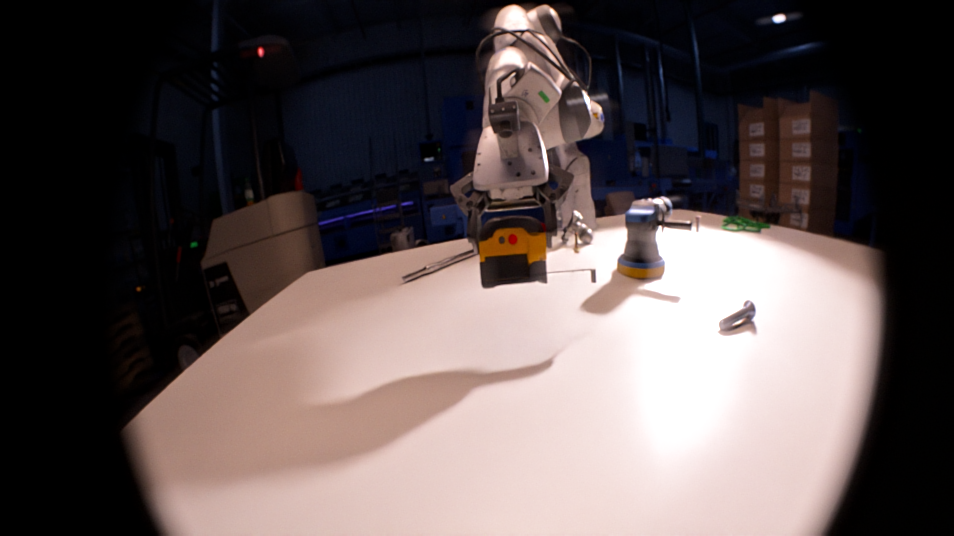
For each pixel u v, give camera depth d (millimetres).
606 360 271
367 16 5026
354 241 5901
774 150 1455
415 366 307
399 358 326
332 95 6204
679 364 239
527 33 509
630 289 429
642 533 115
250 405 240
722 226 775
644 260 470
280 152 1845
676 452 155
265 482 155
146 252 1261
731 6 4625
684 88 8939
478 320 401
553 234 317
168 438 168
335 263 5812
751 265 440
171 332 1361
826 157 1059
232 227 1556
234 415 222
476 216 328
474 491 161
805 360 178
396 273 718
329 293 629
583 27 5953
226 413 223
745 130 1644
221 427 201
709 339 262
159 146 1348
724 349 239
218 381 281
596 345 300
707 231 765
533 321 376
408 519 144
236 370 311
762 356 209
